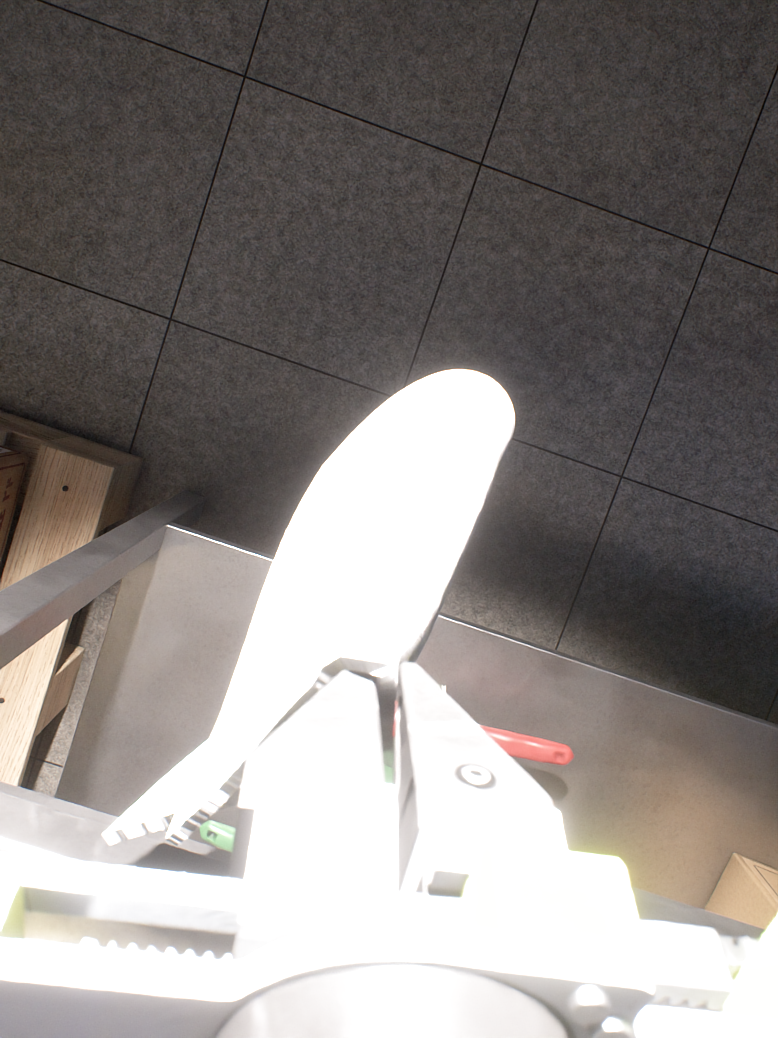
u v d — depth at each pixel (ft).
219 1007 0.401
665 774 3.165
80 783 3.123
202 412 3.669
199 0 3.452
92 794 3.129
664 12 3.495
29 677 3.370
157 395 3.656
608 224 3.601
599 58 3.513
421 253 3.601
